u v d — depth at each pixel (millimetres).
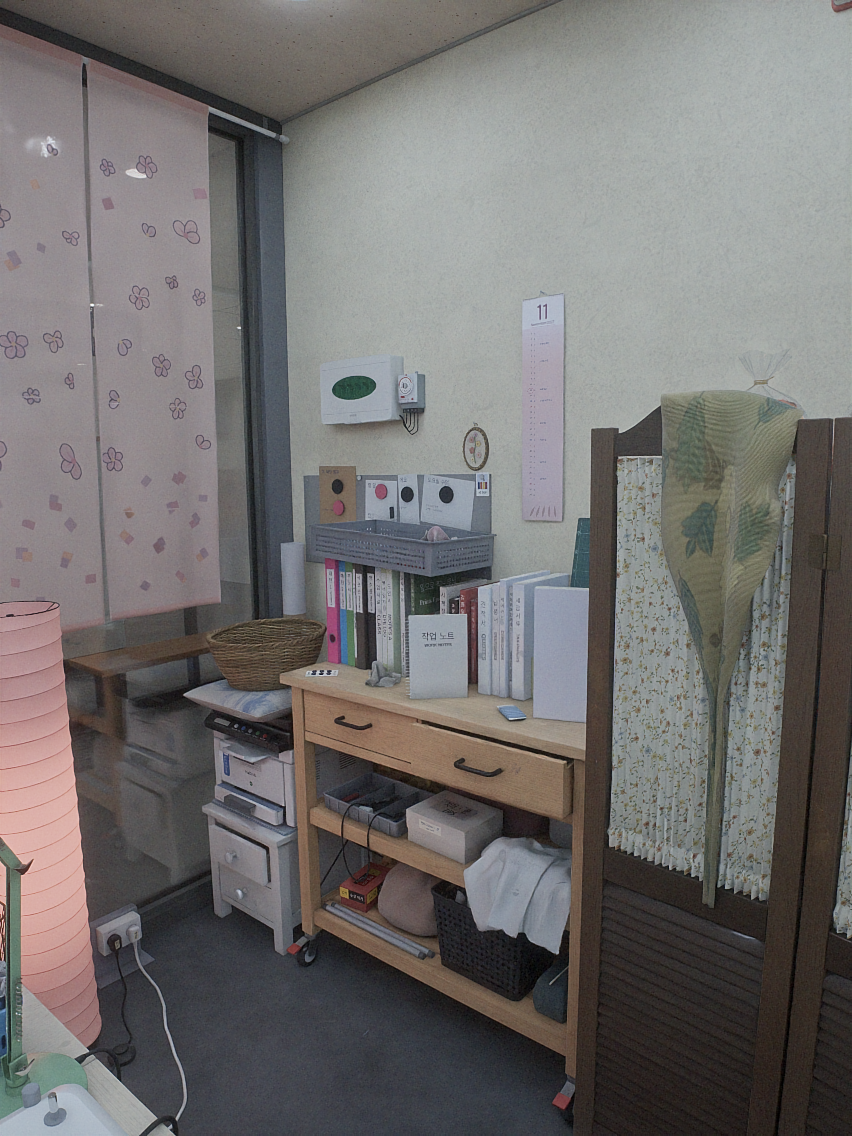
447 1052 1857
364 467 2441
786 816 1160
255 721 2162
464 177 2074
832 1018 1126
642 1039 1393
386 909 2094
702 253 1692
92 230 1996
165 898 2425
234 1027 1948
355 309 2390
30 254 1850
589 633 1380
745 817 1220
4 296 1813
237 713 2181
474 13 1898
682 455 1203
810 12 1487
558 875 1651
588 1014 1468
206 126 2227
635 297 1805
